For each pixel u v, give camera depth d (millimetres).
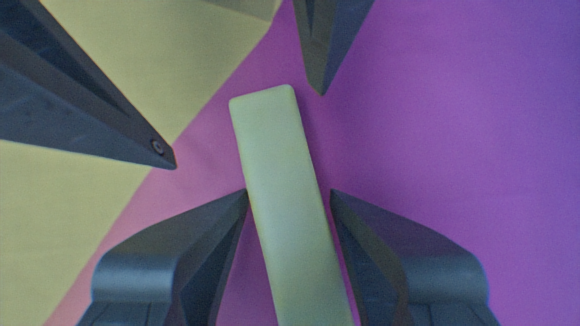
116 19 174
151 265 70
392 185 158
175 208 158
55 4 176
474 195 156
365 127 162
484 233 153
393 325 77
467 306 68
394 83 165
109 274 69
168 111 166
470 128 161
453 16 170
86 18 174
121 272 69
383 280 106
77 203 160
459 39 168
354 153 160
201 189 159
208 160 161
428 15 170
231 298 151
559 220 153
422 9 171
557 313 147
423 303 69
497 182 157
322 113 164
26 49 51
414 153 160
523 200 155
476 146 159
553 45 166
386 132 162
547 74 164
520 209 155
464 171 158
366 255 114
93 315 66
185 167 161
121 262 70
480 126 161
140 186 160
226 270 114
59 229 158
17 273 155
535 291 149
